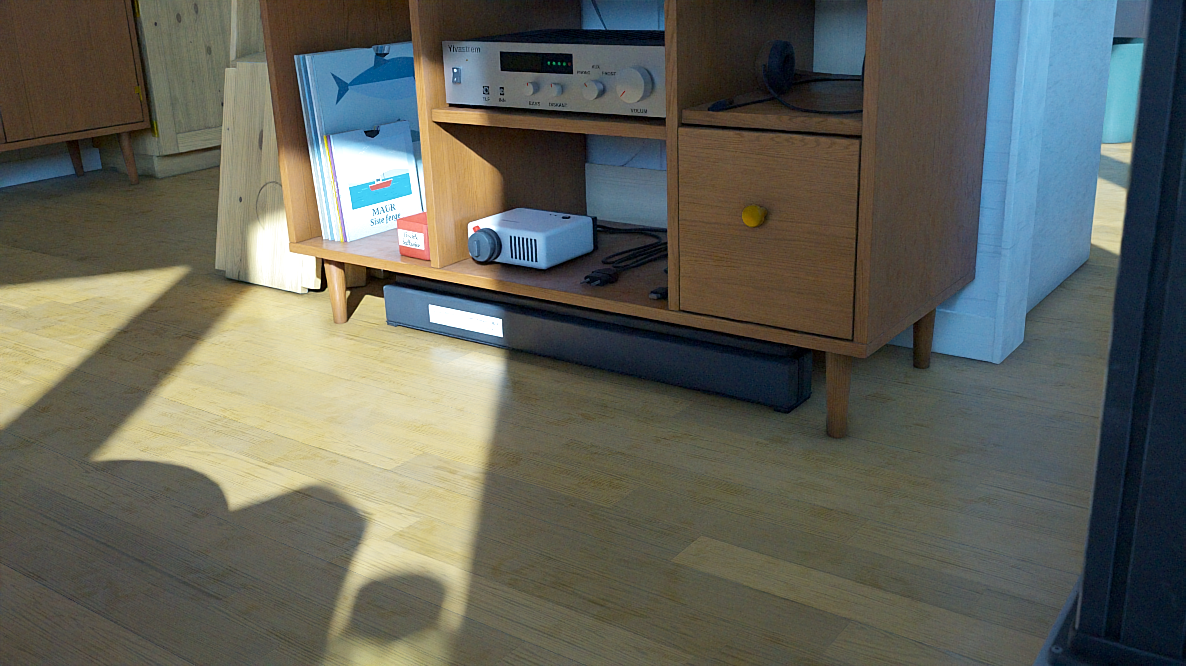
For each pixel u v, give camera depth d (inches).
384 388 68.12
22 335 80.18
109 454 60.41
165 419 64.72
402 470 57.33
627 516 51.95
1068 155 79.13
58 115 121.94
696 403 64.28
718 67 60.07
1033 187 68.08
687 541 49.61
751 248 57.16
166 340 78.05
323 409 65.33
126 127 128.49
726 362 63.70
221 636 43.91
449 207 70.52
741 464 56.66
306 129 76.79
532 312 71.81
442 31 67.57
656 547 49.21
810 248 55.24
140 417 65.13
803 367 63.00
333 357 73.63
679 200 58.86
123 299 87.79
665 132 58.75
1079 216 84.55
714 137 56.61
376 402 66.06
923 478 54.53
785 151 54.56
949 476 54.64
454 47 66.34
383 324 79.75
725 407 63.59
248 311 83.74
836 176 53.39
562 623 43.96
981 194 66.55
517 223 70.44
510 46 63.94
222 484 56.52
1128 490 22.85
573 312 70.34
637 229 76.98
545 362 71.41
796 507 52.21
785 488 54.04
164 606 46.08
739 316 58.71
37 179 136.65
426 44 66.69
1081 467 55.07
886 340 57.05
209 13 135.43
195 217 114.46
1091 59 79.93
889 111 52.58
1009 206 65.41
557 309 71.04
